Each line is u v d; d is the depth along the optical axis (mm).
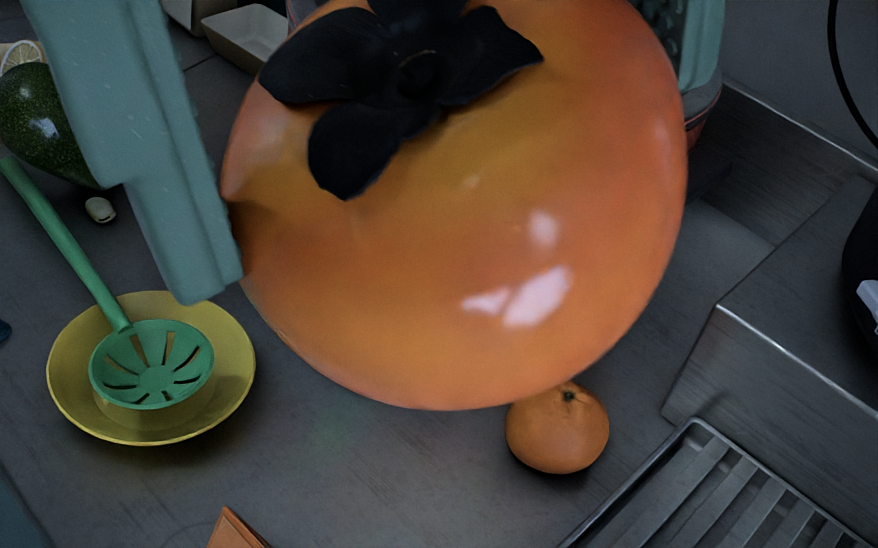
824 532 457
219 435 472
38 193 565
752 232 717
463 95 114
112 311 488
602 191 109
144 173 103
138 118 97
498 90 115
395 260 110
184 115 101
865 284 414
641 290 121
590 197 109
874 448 432
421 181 111
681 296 634
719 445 497
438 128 114
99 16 87
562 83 115
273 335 538
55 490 425
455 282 108
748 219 715
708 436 508
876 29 604
